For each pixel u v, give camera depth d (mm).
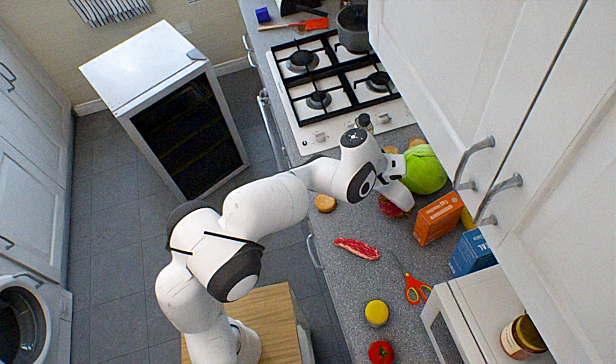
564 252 533
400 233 1242
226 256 718
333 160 1033
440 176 1215
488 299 850
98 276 2278
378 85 1549
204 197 2460
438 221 1101
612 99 394
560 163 490
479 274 880
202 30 2731
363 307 1135
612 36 369
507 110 562
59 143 2531
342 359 1908
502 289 857
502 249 696
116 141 2817
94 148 2805
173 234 769
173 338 2047
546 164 514
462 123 708
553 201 532
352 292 1161
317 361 1916
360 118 1177
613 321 480
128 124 1785
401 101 1516
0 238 1785
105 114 2974
